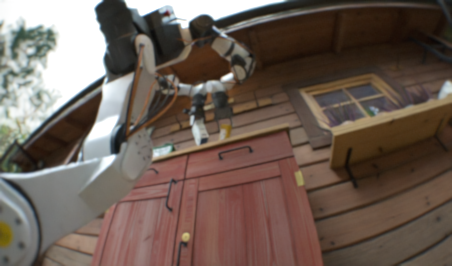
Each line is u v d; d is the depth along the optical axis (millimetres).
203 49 1754
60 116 2241
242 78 852
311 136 1096
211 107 1750
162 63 704
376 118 701
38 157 3291
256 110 1501
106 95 474
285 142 718
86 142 390
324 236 697
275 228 506
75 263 972
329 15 1409
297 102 1370
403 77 1148
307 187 899
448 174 540
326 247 660
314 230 454
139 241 617
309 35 1660
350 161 867
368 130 709
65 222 214
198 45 848
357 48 1735
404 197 625
